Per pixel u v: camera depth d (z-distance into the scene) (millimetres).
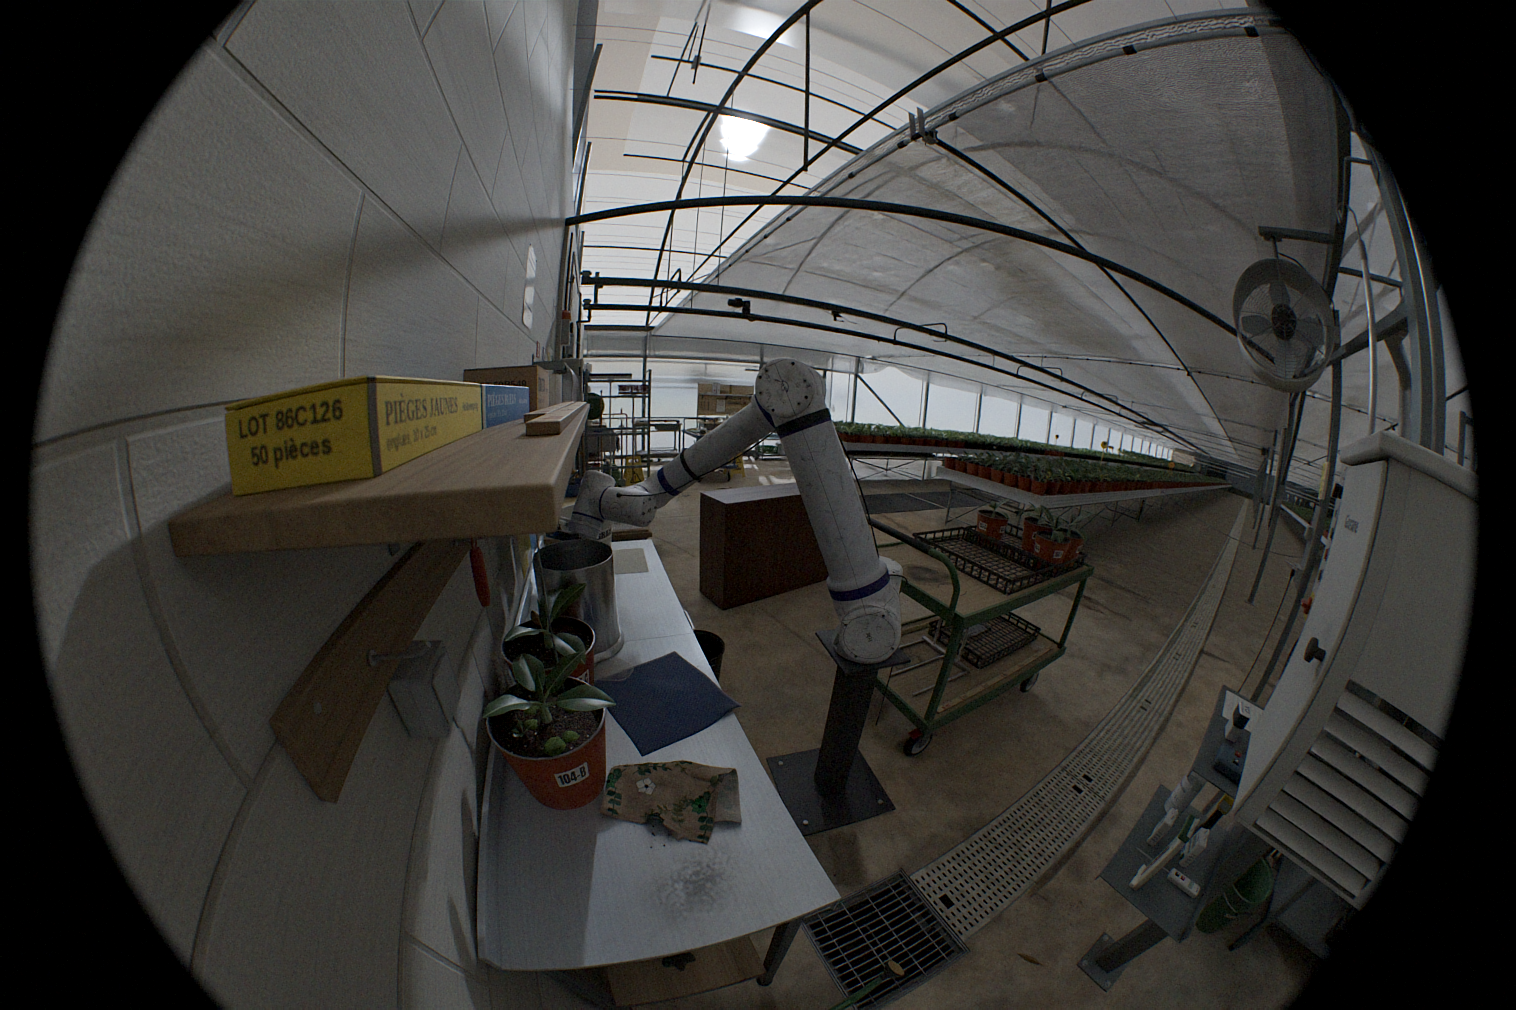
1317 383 1224
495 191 583
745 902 388
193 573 72
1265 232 432
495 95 384
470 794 418
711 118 3457
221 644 87
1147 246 1372
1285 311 468
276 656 138
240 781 67
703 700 802
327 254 167
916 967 814
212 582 88
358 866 137
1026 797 1240
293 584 172
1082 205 1317
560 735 497
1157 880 356
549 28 458
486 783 464
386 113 152
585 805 516
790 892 404
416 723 306
